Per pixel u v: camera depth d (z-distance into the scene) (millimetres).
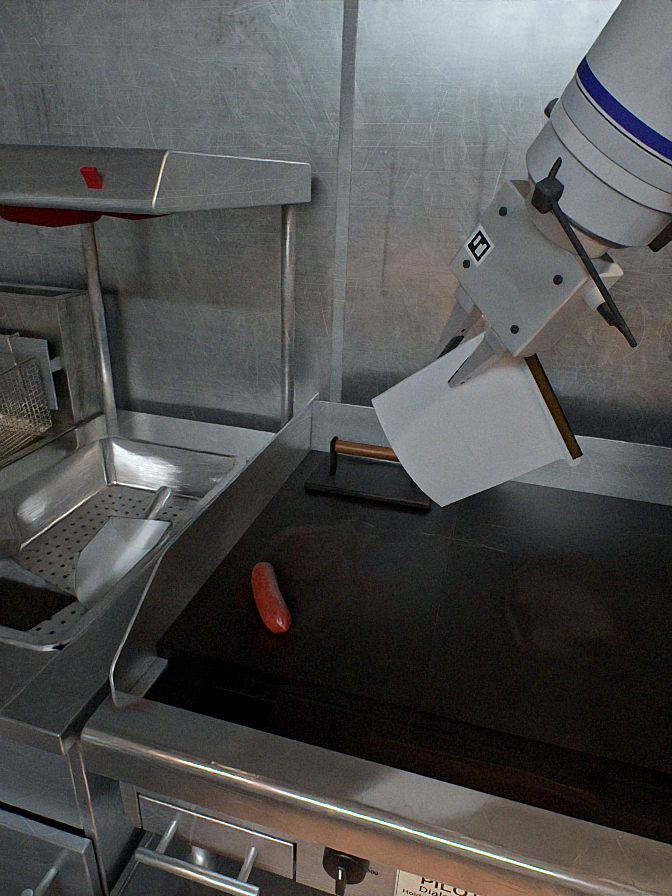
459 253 436
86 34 1069
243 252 1147
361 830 491
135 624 610
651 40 277
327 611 718
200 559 737
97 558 925
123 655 596
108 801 663
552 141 333
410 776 519
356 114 999
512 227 394
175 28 1025
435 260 1055
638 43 282
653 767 541
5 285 1243
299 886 702
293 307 1064
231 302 1194
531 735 567
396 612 721
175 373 1294
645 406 1054
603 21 863
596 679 635
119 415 1288
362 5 937
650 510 975
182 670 656
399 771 523
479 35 910
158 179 583
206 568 758
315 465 1079
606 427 1086
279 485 991
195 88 1054
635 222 330
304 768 522
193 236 1162
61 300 1134
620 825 515
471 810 493
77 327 1188
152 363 1301
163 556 645
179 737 546
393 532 884
